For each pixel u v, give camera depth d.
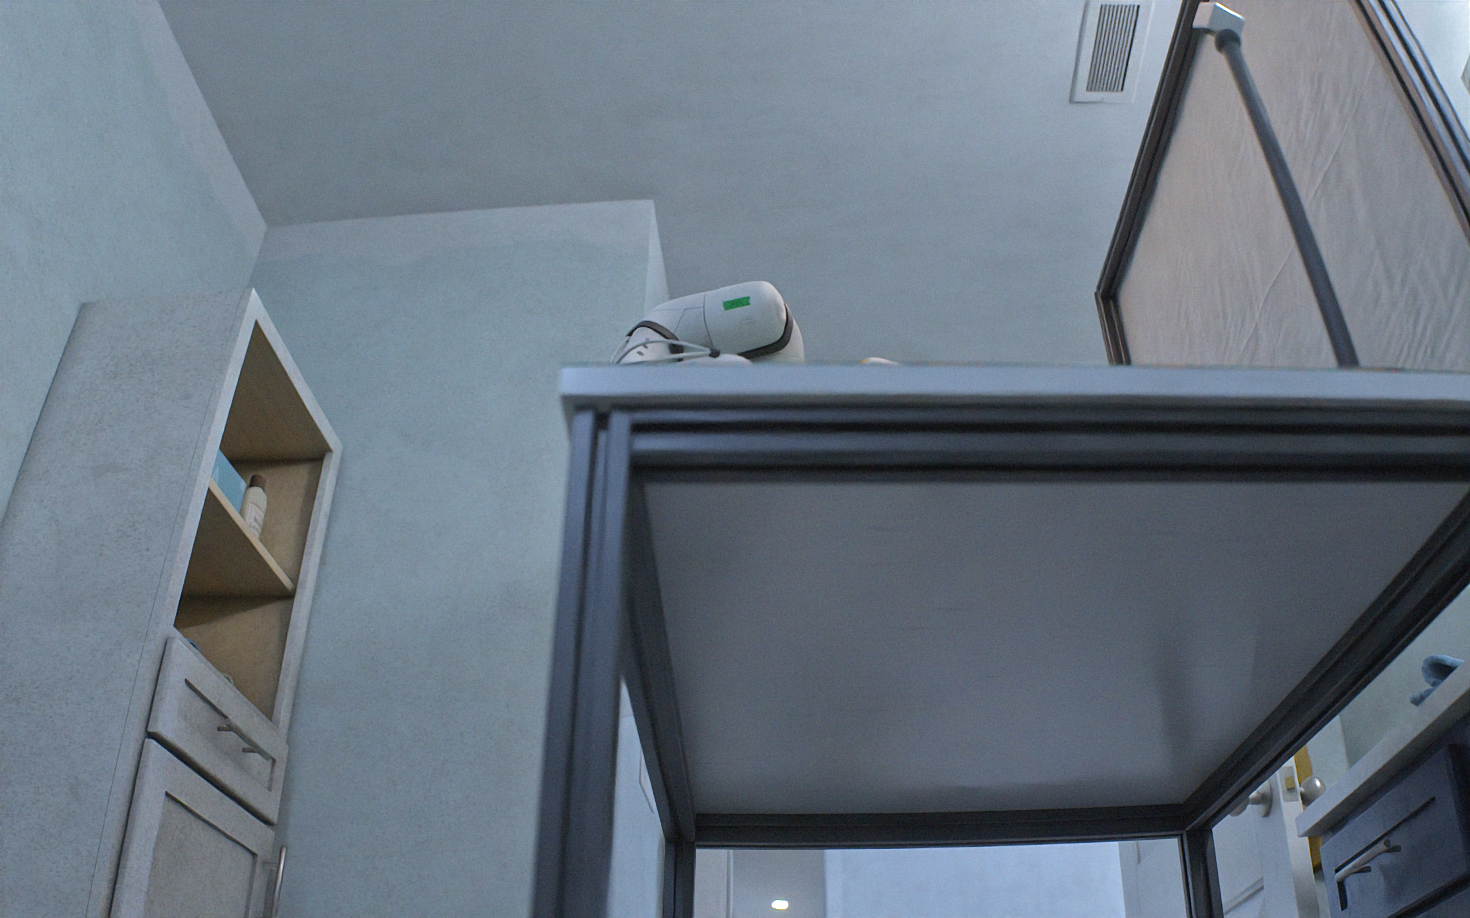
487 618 2.245
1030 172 2.690
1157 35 2.339
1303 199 1.322
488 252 2.747
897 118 2.570
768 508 0.944
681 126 2.605
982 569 1.024
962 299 3.073
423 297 2.690
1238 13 1.480
